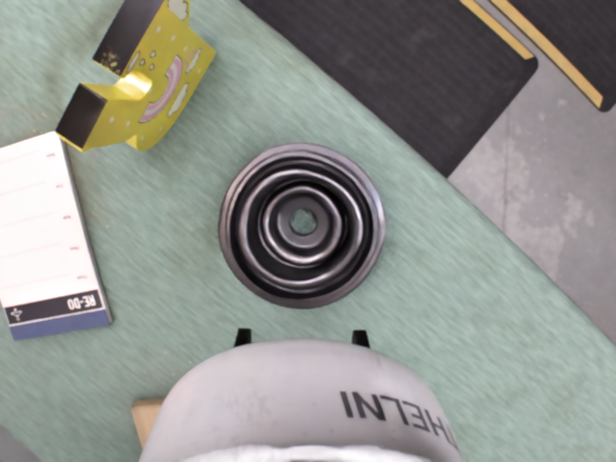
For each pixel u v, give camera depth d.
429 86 1.131
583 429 0.316
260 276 0.274
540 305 0.303
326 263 0.283
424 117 1.143
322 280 0.261
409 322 0.309
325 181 0.252
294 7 1.116
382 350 0.313
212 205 0.303
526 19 1.091
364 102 1.146
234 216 0.269
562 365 0.309
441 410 0.102
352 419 0.082
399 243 0.301
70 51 0.291
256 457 0.058
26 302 0.313
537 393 0.313
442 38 1.111
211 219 0.305
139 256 0.311
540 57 1.114
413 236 0.300
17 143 0.296
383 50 1.123
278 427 0.079
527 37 1.106
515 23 1.100
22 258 0.308
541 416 0.316
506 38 1.103
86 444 0.338
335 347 0.107
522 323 0.305
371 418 0.083
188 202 0.304
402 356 0.313
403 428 0.084
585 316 0.310
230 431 0.080
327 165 0.263
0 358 0.330
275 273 0.263
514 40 1.106
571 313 0.305
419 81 1.130
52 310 0.313
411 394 0.097
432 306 0.306
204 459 0.059
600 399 0.312
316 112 0.291
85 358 0.325
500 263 0.300
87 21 0.288
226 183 0.300
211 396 0.092
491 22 1.101
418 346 0.311
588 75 1.103
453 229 0.298
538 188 1.166
